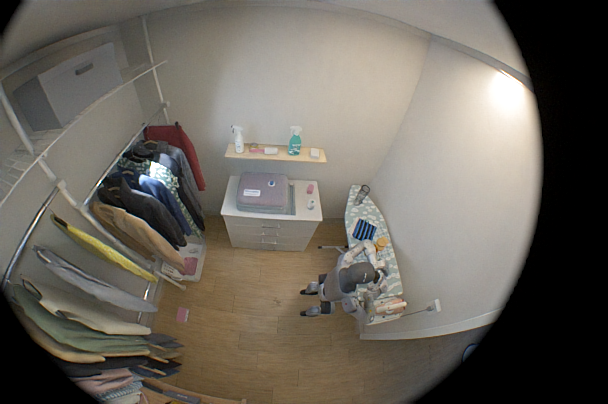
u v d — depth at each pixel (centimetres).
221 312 154.7
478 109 52.5
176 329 136.2
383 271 88.9
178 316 140.3
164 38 101.6
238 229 171.6
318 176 177.4
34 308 23.5
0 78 25.5
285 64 111.0
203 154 171.5
